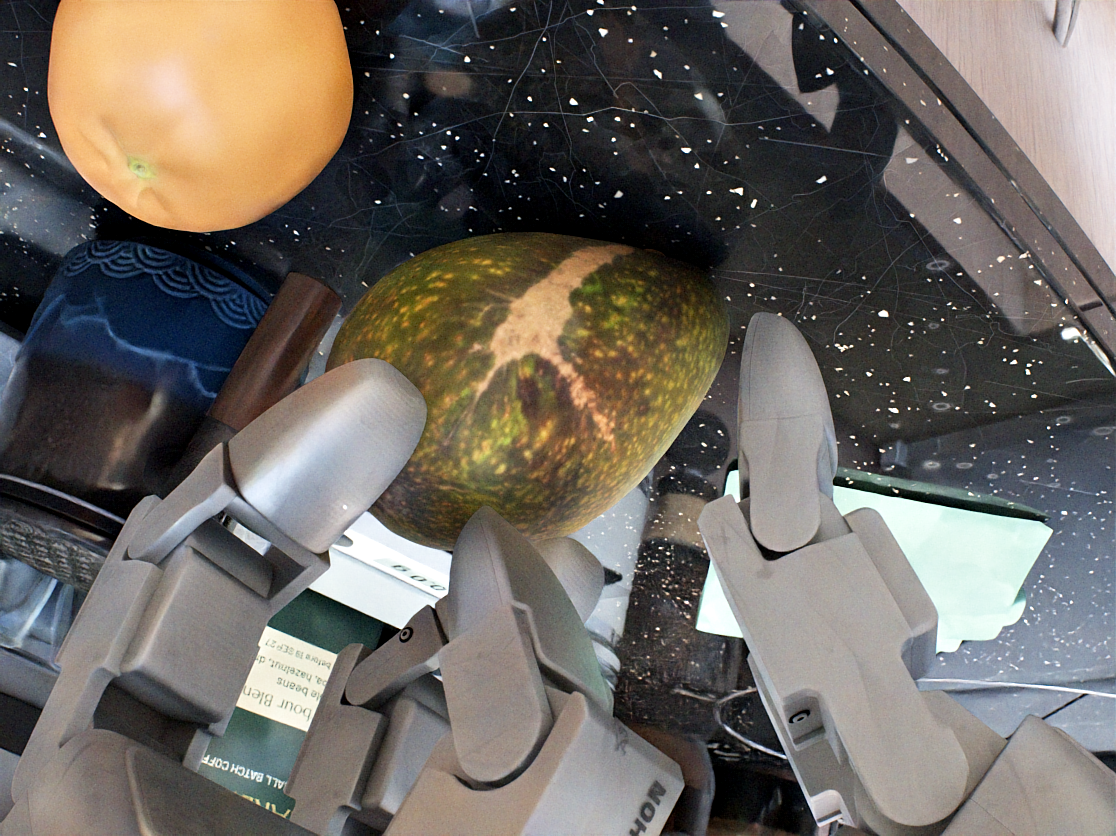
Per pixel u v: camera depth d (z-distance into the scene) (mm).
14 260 325
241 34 153
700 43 177
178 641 148
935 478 305
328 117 173
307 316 246
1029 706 521
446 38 191
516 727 124
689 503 370
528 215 238
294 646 595
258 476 156
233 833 134
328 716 194
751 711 674
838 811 193
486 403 193
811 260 226
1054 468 281
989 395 256
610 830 123
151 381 258
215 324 272
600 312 204
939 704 128
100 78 151
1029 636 416
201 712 150
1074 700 497
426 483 200
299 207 257
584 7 176
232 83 155
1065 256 220
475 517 164
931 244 210
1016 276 211
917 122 182
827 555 144
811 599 140
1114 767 627
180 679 146
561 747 117
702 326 217
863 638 134
